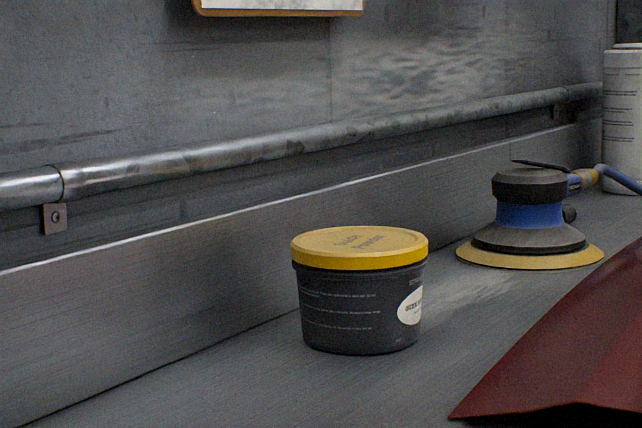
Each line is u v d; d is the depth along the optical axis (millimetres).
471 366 643
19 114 568
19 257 577
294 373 640
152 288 645
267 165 778
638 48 1281
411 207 947
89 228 622
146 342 644
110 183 600
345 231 736
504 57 1164
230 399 597
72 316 587
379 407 576
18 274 550
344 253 651
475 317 756
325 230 735
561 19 1318
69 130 601
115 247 613
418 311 689
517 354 612
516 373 579
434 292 836
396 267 660
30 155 577
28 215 580
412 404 579
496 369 598
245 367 656
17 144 569
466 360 655
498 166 1121
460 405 561
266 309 756
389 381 619
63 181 566
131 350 633
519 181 920
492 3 1122
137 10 642
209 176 718
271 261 757
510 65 1182
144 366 644
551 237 917
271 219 752
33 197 550
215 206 727
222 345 706
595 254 928
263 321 754
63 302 580
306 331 693
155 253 645
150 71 657
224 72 723
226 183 736
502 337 703
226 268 710
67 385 588
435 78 1015
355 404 582
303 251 670
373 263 650
